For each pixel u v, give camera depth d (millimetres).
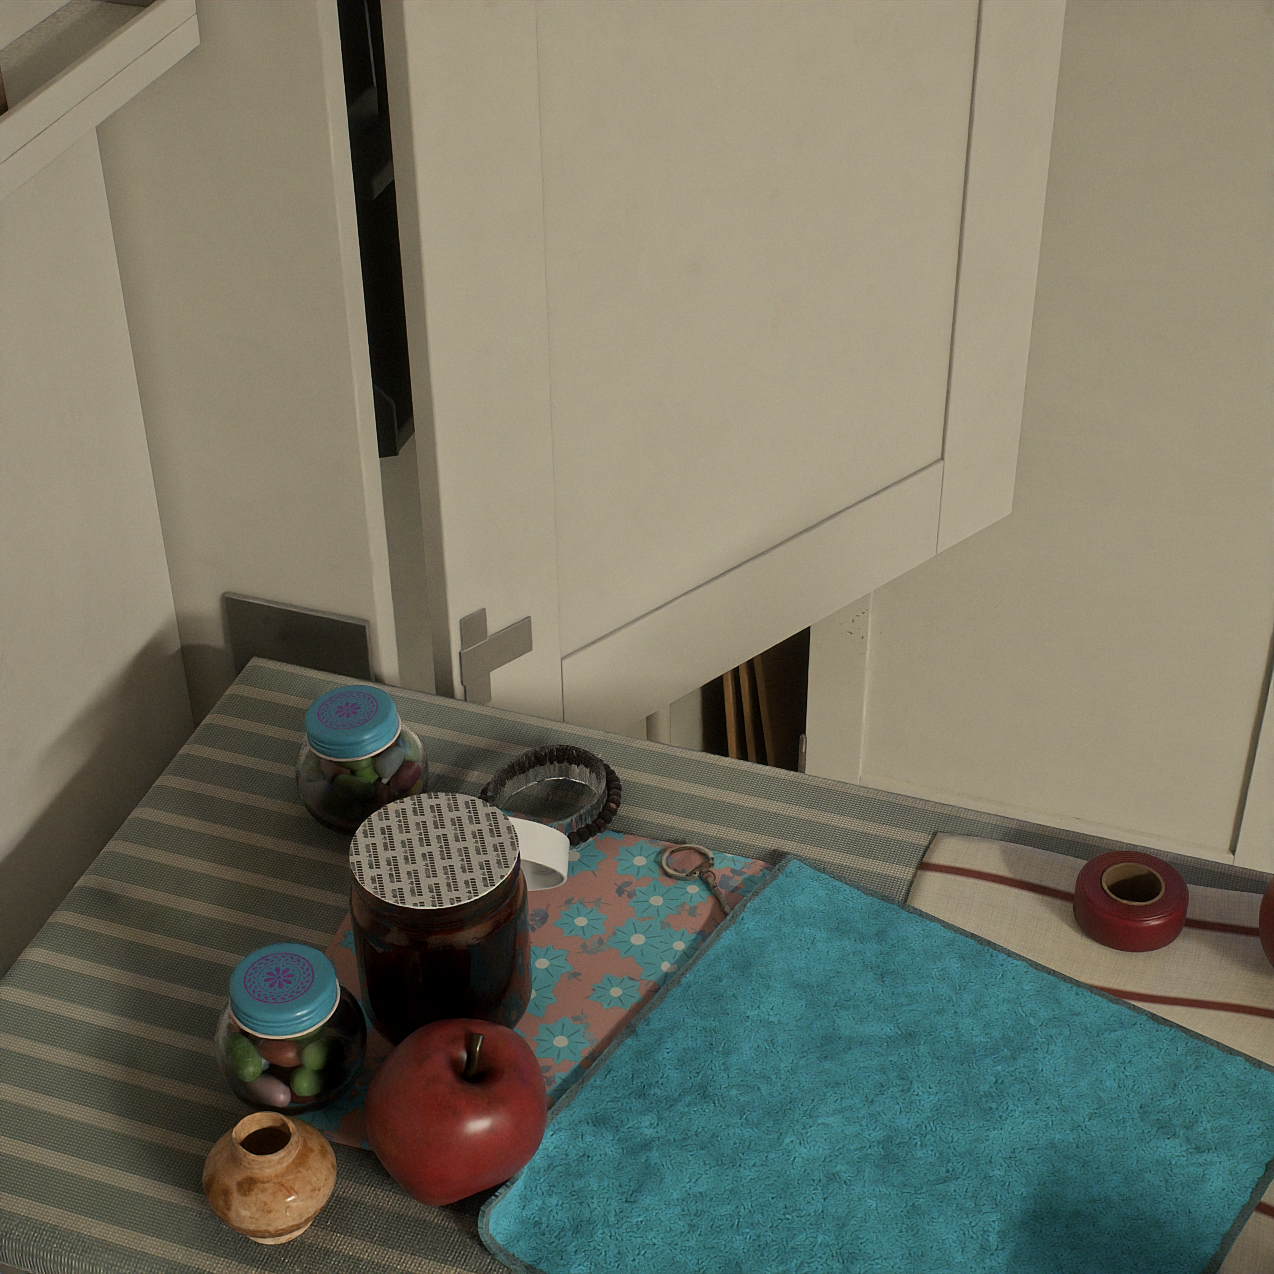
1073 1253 828
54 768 1080
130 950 963
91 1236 843
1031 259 1308
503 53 972
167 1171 867
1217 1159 863
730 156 1102
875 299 1232
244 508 1109
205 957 960
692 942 960
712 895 983
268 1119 835
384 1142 822
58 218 990
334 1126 881
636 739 1075
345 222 996
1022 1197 850
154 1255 836
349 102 1149
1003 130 1234
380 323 1273
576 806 1035
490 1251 832
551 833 937
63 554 1050
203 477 1106
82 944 966
